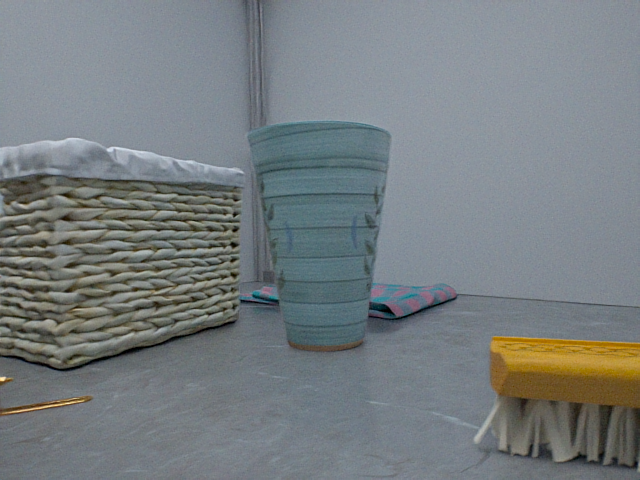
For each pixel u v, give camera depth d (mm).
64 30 741
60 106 736
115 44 811
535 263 716
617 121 642
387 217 884
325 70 969
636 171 630
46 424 283
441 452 236
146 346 475
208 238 535
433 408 294
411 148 847
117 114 814
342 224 416
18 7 688
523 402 236
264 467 225
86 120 769
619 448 216
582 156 671
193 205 512
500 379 225
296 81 1022
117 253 428
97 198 410
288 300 444
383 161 438
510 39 730
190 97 942
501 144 744
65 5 743
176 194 489
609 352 226
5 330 434
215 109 996
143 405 311
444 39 800
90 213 402
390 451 238
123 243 433
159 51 884
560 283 695
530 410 228
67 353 390
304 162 404
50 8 724
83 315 401
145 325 457
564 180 687
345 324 437
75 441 258
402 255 865
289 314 447
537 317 579
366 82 905
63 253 383
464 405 298
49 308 393
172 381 360
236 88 1047
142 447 249
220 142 1007
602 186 656
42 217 385
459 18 781
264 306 713
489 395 315
